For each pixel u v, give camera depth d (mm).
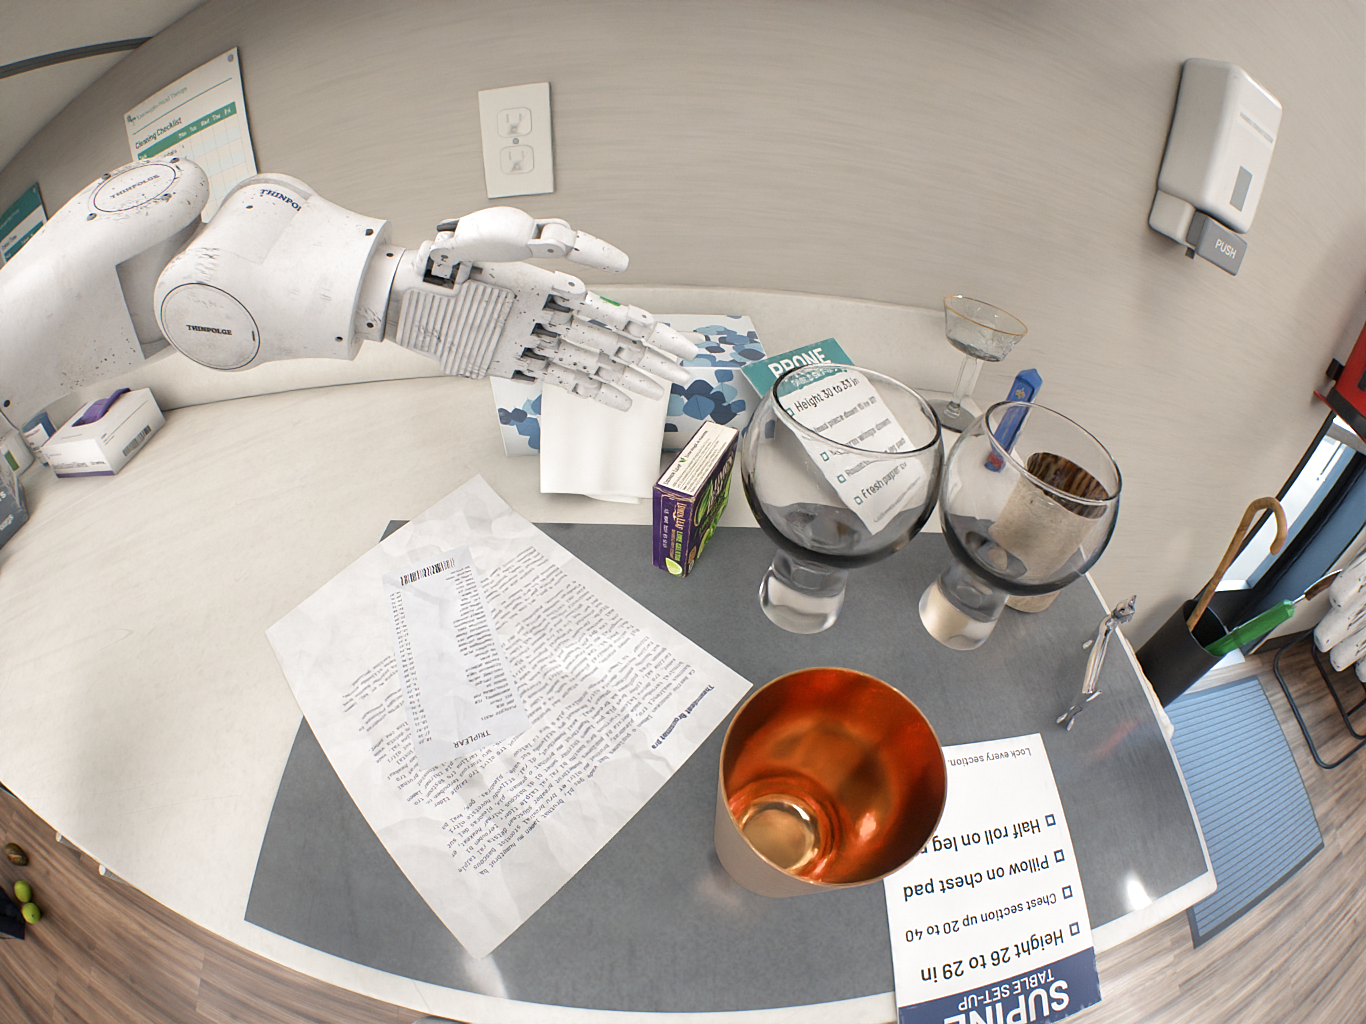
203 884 174
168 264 141
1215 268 398
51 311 102
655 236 472
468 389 539
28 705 207
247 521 384
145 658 271
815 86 354
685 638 321
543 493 416
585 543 377
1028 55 289
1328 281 331
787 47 327
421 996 165
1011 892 200
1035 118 338
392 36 293
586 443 395
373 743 257
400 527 383
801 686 185
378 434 478
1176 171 306
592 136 395
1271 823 789
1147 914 173
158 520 381
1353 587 61
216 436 490
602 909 207
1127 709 274
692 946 196
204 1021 504
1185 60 224
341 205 415
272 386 549
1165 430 600
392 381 560
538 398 411
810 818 239
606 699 290
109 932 544
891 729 180
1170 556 823
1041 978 163
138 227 122
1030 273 467
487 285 227
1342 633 69
